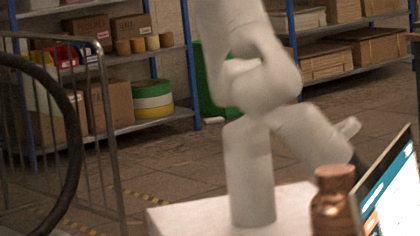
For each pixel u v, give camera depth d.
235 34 1.462
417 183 1.399
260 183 1.912
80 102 6.220
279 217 1.973
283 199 2.088
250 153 1.894
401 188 1.313
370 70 8.314
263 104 1.432
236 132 1.889
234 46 1.466
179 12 7.202
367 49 7.731
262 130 1.894
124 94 6.414
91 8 6.746
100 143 6.670
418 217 1.377
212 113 7.102
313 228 1.315
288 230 1.889
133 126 6.434
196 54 7.068
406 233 1.304
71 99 6.176
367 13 7.769
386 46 7.853
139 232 4.724
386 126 6.303
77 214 5.114
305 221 1.931
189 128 6.840
